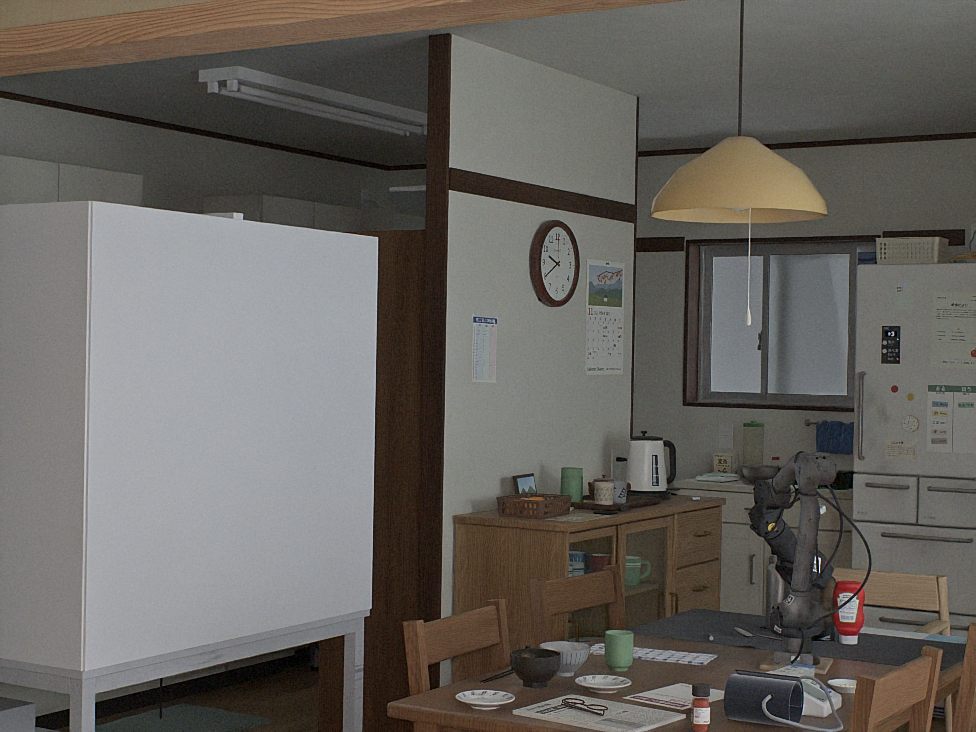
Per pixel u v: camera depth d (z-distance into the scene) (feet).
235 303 12.420
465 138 16.426
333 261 13.501
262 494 12.749
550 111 17.935
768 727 9.944
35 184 19.296
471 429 16.635
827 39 16.083
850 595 12.875
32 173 19.252
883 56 16.920
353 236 13.740
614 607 14.248
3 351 11.526
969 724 11.416
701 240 24.492
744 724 10.014
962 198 22.426
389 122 20.923
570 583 13.701
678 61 17.419
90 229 11.109
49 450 11.279
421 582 16.255
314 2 7.740
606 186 19.138
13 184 19.004
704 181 11.326
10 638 11.477
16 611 11.446
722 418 24.332
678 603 17.925
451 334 16.270
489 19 7.659
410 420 16.597
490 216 16.876
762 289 24.489
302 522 13.203
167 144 22.945
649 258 24.994
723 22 15.365
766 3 14.515
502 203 17.081
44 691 18.624
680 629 13.478
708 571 18.625
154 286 11.639
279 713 20.147
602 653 12.260
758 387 24.517
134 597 11.523
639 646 12.661
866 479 20.774
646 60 17.395
